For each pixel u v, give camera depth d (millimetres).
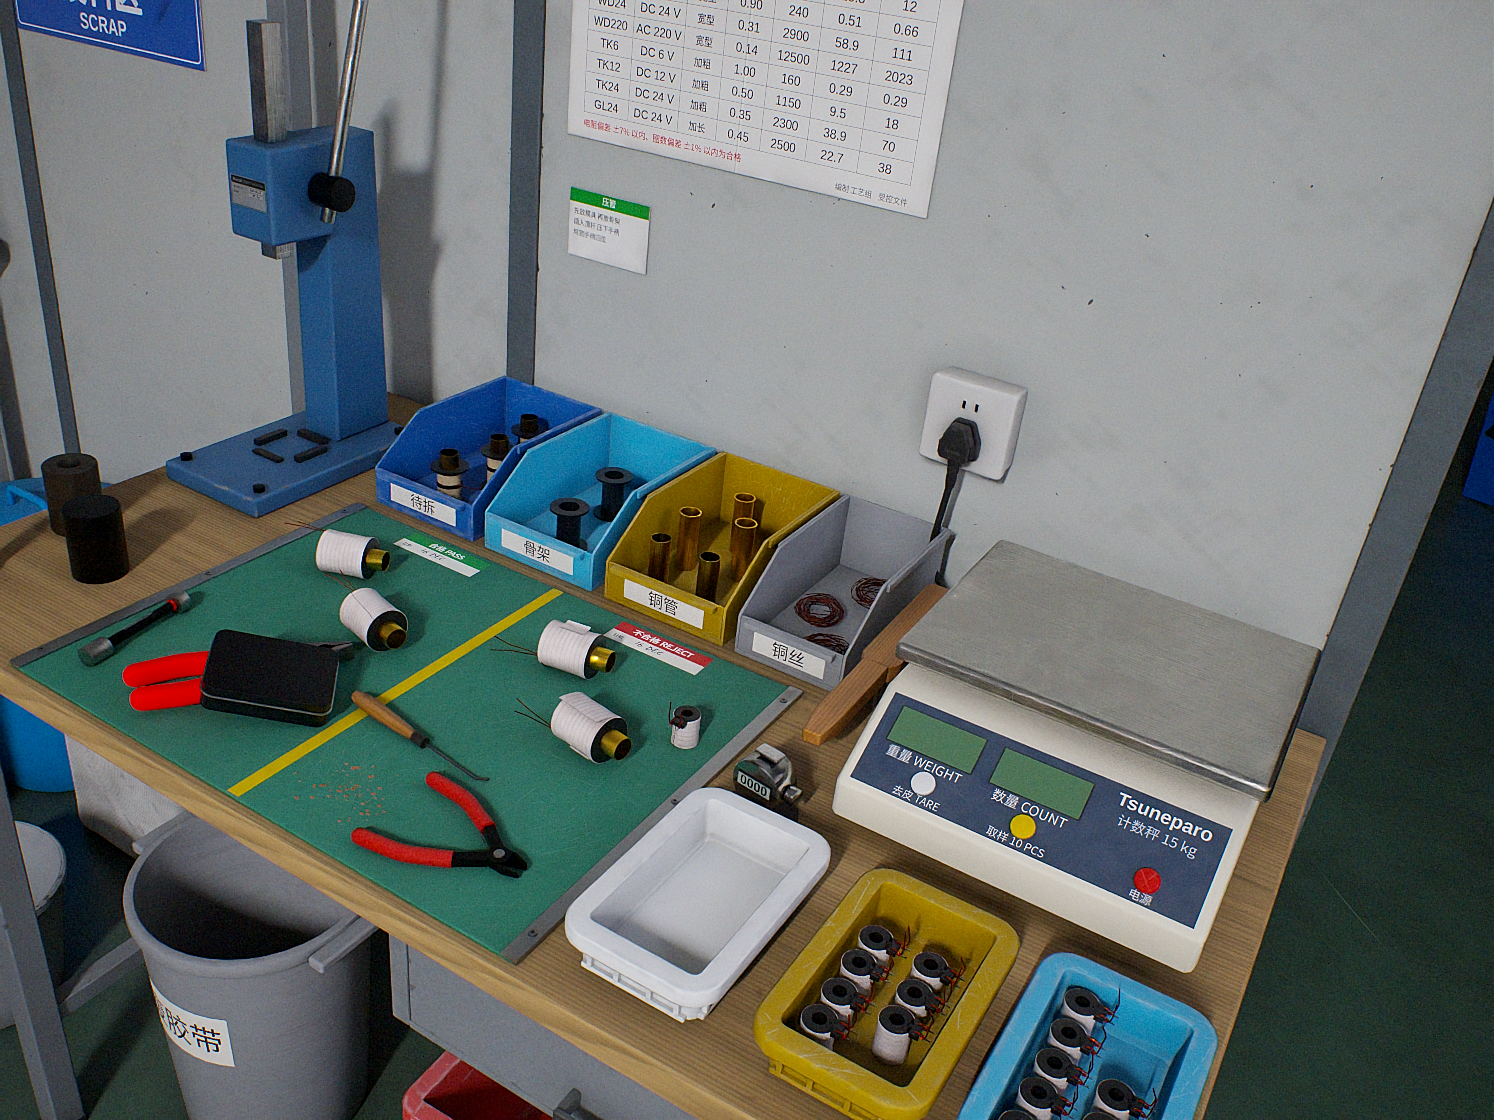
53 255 1926
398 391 1642
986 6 1087
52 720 1013
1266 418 1096
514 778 979
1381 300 1015
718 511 1379
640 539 1250
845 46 1162
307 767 964
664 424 1438
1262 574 1149
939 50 1120
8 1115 1505
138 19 1631
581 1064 862
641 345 1414
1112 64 1053
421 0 1392
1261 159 1022
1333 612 1128
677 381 1407
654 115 1292
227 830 930
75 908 1799
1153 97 1046
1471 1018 1893
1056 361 1175
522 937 836
